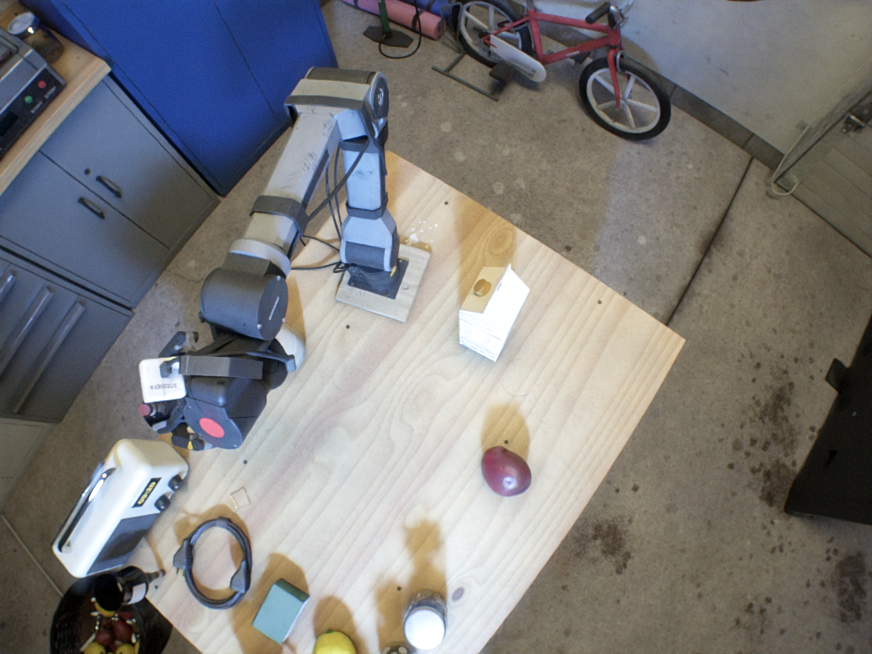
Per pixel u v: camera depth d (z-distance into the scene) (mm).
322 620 734
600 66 1625
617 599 1468
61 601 1325
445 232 897
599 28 1477
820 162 1557
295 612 702
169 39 1222
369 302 857
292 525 777
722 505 1522
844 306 1673
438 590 740
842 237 1750
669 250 1770
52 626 1300
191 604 746
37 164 1091
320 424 819
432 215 908
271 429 821
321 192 1908
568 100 1969
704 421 1601
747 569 1455
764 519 1495
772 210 1795
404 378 832
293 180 414
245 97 1663
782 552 1458
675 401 1626
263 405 406
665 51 1718
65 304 1456
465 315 649
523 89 1994
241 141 1798
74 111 1100
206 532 779
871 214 1548
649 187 1843
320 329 862
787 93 1478
